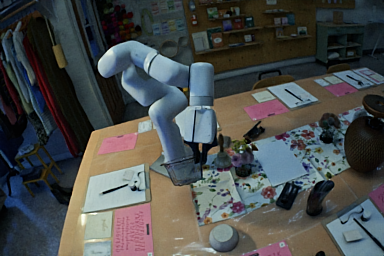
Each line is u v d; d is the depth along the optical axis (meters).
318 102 1.188
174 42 3.144
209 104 0.637
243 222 0.681
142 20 2.829
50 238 1.481
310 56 3.661
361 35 3.239
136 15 2.810
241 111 1.264
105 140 1.268
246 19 3.050
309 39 3.407
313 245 0.540
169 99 0.831
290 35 3.318
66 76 1.855
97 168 1.057
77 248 0.662
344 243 0.500
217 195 0.801
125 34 2.915
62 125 1.693
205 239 0.654
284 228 0.622
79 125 1.951
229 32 2.973
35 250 1.361
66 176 2.190
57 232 1.538
